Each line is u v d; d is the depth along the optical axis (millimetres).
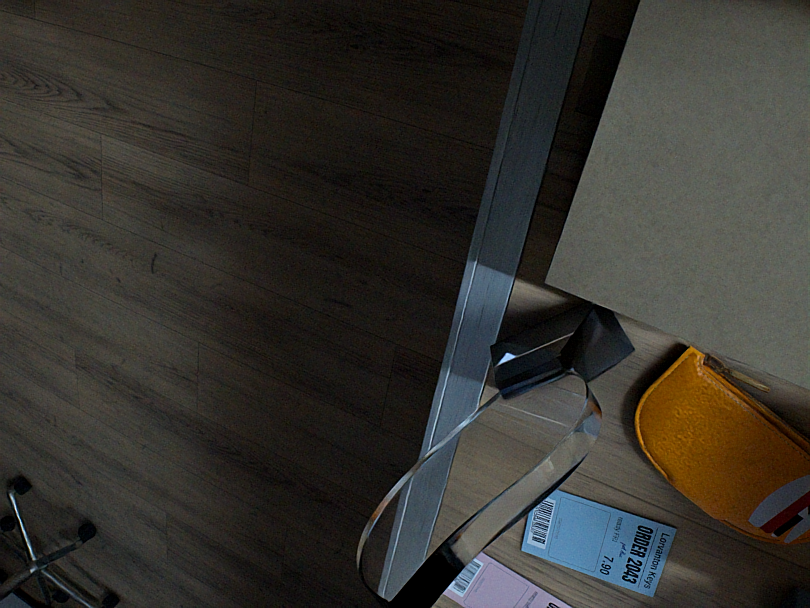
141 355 1955
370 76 1333
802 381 322
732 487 426
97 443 2234
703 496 437
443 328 1478
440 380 511
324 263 1549
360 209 1456
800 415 406
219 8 1420
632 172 321
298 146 1464
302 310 1628
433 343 1503
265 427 1838
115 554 2469
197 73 1506
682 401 422
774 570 451
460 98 1273
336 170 1446
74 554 2621
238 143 1528
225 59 1461
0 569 3004
